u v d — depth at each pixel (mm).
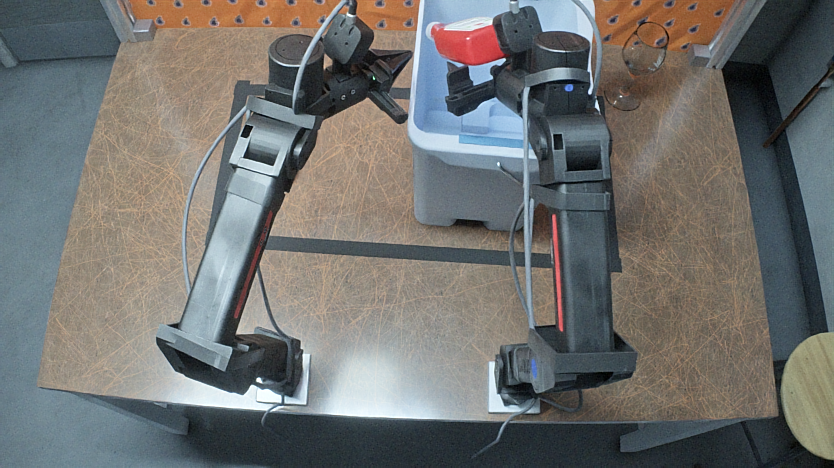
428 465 1795
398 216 1218
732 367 1127
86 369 1079
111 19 1284
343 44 732
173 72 1329
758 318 1166
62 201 2063
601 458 1816
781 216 2148
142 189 1220
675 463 1814
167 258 1168
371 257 1185
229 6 1318
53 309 1118
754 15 1217
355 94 791
